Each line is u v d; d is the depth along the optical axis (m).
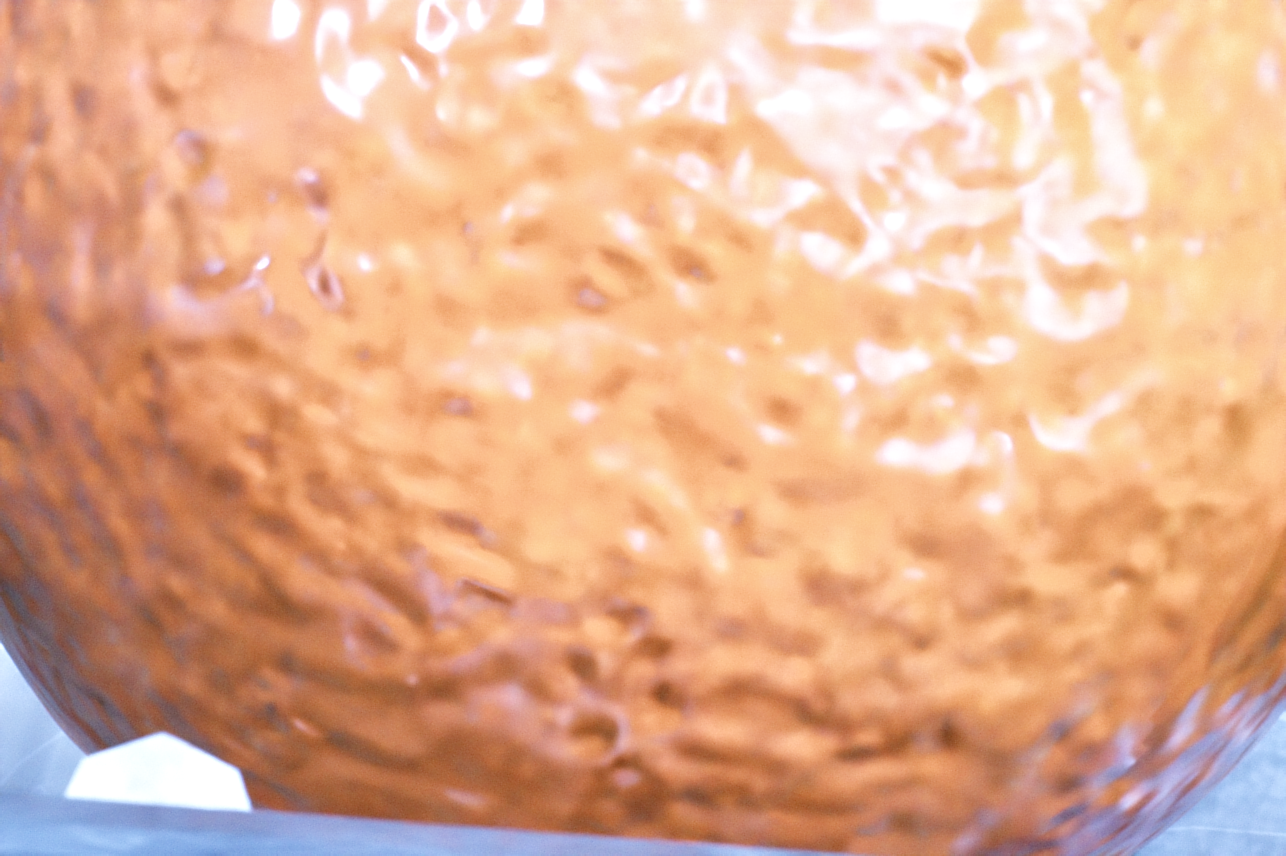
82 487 0.156
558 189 0.143
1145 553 0.152
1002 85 0.146
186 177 0.149
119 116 0.152
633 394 0.144
